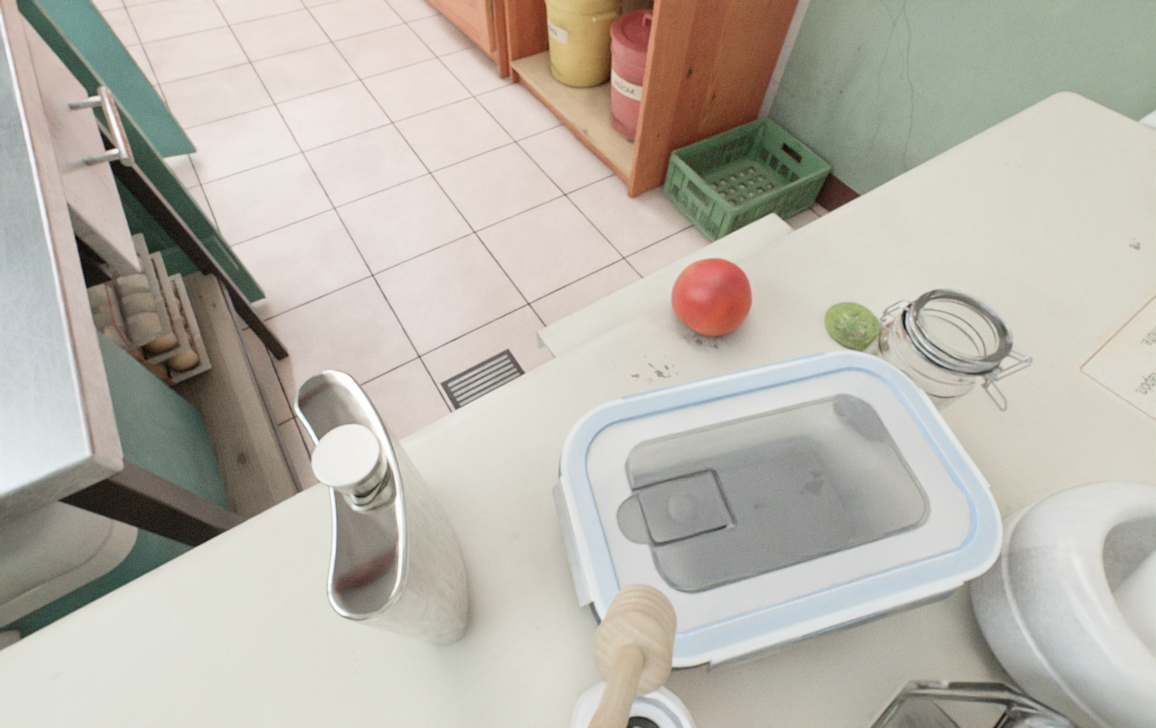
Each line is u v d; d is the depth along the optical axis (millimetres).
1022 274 439
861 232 460
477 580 295
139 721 256
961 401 370
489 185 1743
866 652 283
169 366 902
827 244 450
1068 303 423
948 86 1276
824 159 1654
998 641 263
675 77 1433
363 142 1845
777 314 407
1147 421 366
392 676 269
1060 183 506
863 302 417
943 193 493
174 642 274
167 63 2064
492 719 260
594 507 240
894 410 276
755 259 439
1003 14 1135
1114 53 1029
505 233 1625
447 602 228
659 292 440
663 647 129
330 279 1502
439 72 2102
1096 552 232
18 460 323
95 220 534
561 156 1838
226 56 2109
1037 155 529
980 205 485
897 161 1462
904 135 1414
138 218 1110
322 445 170
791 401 277
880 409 276
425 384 1329
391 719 259
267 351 1364
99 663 268
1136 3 982
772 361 383
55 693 261
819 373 285
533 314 1460
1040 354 395
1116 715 219
